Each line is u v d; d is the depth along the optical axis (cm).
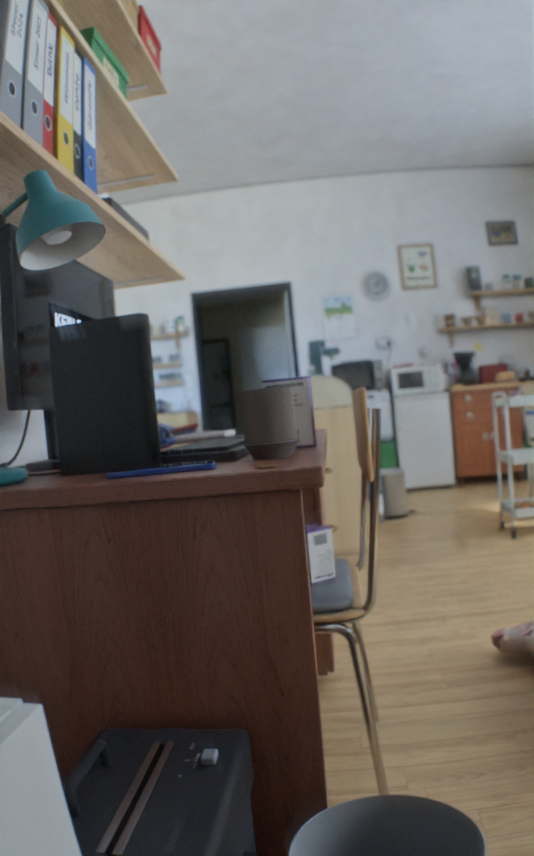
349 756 132.3
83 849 50.9
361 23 314.7
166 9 284.5
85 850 50.8
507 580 251.7
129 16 159.8
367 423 108.3
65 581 80.3
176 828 54.8
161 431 168.5
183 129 442.7
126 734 75.8
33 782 40.7
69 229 86.3
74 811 56.5
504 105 426.7
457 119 454.4
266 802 79.6
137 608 79.6
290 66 362.7
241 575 78.2
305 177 573.5
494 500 446.7
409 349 576.3
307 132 470.1
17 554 80.7
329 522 330.1
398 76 382.4
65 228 85.5
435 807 72.2
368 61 360.9
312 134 474.7
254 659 78.6
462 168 563.1
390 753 131.4
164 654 79.6
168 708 80.0
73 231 92.5
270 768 79.3
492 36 326.1
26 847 37.2
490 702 149.0
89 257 163.6
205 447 100.1
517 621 203.5
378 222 572.7
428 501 474.5
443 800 110.0
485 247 565.4
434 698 156.2
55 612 80.6
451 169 564.1
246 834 69.3
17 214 121.2
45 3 95.4
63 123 104.7
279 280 583.2
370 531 111.5
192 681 79.5
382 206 571.6
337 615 110.0
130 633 79.9
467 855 66.5
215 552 78.3
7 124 82.4
